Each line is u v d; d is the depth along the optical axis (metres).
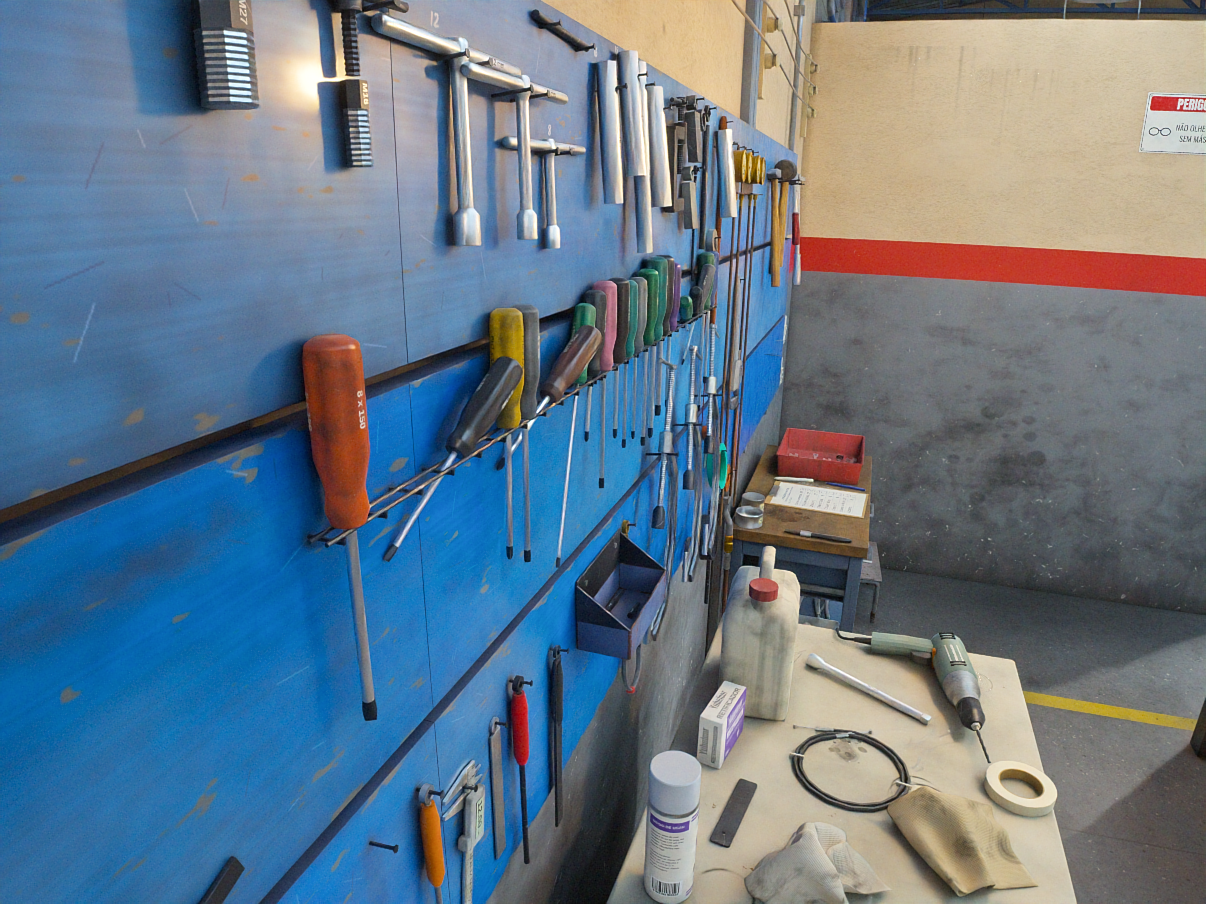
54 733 0.316
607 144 0.829
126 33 0.309
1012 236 3.303
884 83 3.291
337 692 0.512
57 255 0.295
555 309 0.795
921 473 3.744
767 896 0.946
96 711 0.336
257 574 0.428
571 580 0.944
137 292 0.333
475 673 0.717
